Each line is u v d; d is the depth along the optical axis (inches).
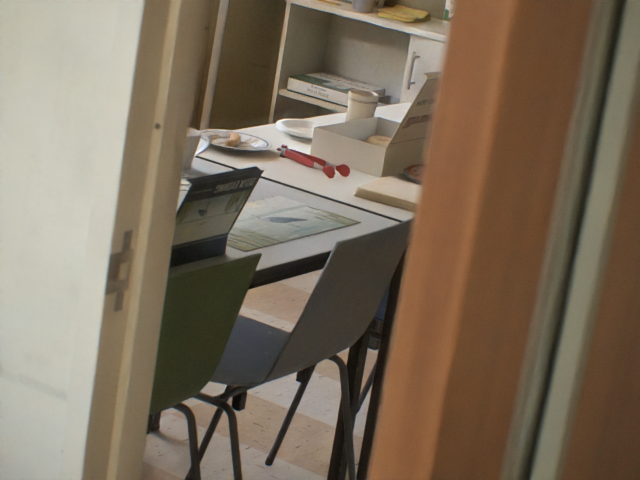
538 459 61.12
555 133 51.85
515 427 55.37
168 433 184.15
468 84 47.24
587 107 53.60
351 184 172.32
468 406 51.10
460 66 47.25
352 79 278.03
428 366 49.10
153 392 135.11
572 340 59.87
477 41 46.93
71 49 101.90
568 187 53.91
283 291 235.43
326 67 281.08
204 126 279.13
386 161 176.75
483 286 49.57
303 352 149.23
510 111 47.91
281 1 284.40
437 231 48.32
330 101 269.03
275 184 167.84
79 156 102.63
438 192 48.12
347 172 174.50
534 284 53.73
